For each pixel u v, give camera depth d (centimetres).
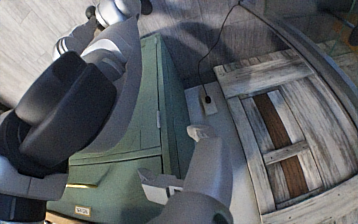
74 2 46.9
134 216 24.2
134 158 31.8
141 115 37.6
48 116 8.5
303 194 40.4
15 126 9.7
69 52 10.0
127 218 24.3
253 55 86.3
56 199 11.5
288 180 46.0
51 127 8.8
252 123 65.2
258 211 46.8
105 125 12.2
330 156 40.8
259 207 44.6
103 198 28.3
